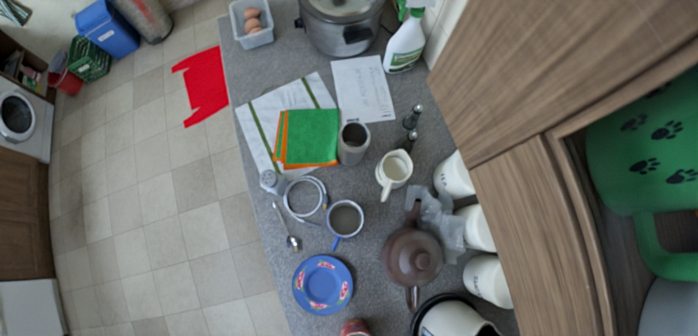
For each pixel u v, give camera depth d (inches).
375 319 23.07
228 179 62.67
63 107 68.74
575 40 2.18
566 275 3.22
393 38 24.52
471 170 5.46
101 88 69.91
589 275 2.82
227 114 66.77
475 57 4.08
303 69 29.22
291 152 26.55
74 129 66.52
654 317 3.61
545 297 3.80
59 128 66.77
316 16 23.52
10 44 47.22
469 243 21.47
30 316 38.87
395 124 27.62
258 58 29.65
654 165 3.20
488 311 23.01
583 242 2.94
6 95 45.25
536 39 2.73
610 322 2.47
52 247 57.14
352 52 28.23
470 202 25.66
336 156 25.60
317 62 29.43
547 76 2.78
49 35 56.40
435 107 28.12
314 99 28.26
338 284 23.48
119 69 71.45
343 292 23.10
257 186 26.07
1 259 36.30
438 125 27.62
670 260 2.88
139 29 65.39
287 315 23.15
